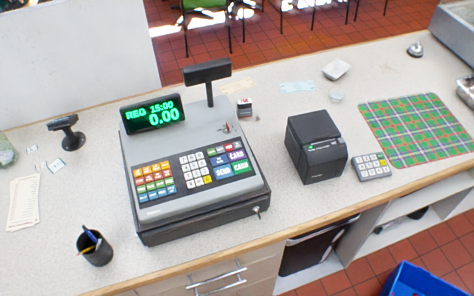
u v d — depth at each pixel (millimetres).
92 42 1274
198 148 1062
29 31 1148
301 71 1537
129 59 1382
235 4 3589
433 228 1995
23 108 1347
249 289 1442
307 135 1103
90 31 1238
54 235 1049
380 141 1270
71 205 1119
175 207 964
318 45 3186
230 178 1015
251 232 1054
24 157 1252
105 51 1324
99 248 921
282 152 1248
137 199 970
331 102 1408
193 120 1108
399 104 1395
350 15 3541
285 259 1586
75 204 1122
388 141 1270
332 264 1869
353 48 1649
